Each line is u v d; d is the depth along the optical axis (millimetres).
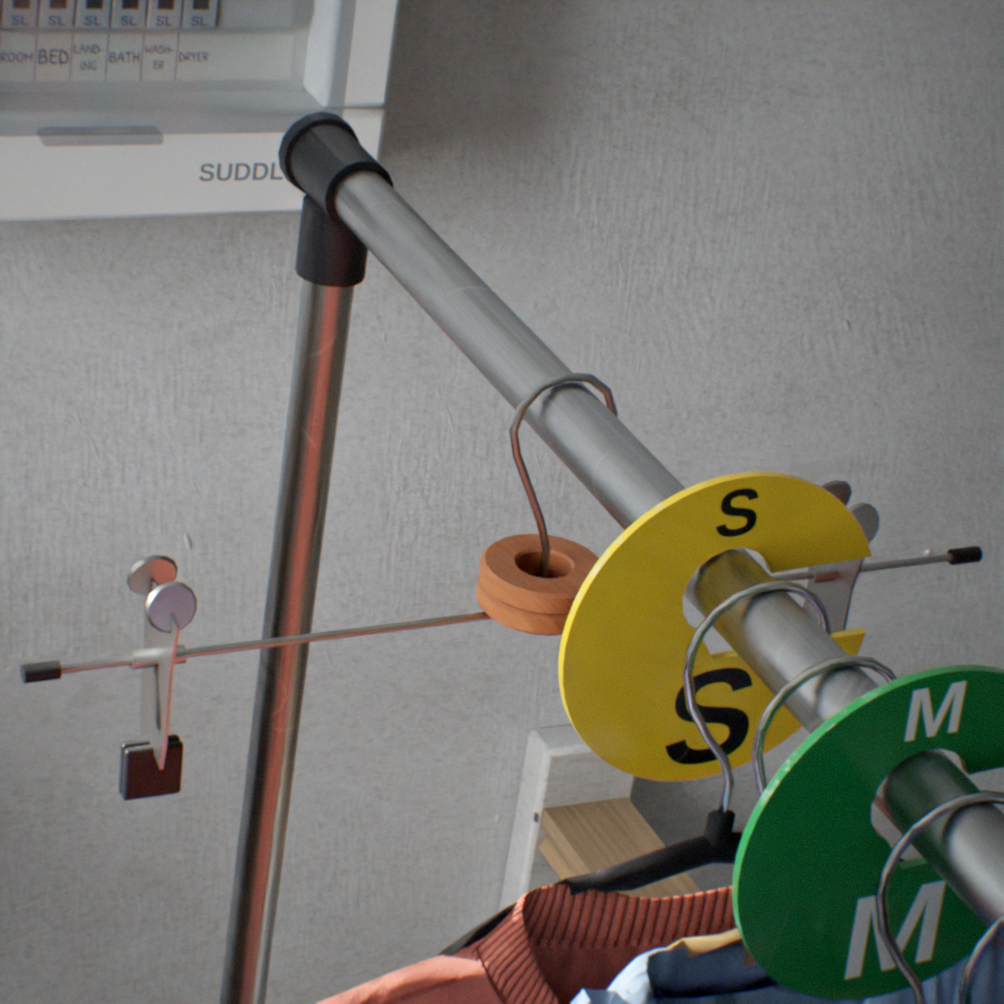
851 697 793
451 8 1428
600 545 1645
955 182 1623
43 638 1512
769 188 1569
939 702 760
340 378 1188
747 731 904
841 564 1052
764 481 854
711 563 860
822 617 856
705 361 1610
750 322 1610
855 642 905
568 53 1470
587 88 1486
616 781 1703
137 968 1655
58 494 1472
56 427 1451
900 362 1673
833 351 1647
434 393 1541
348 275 1157
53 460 1460
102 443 1468
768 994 876
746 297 1600
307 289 1166
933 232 1634
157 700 951
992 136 1618
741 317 1605
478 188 1488
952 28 1568
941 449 1722
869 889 786
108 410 1459
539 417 959
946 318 1671
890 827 1871
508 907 863
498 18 1442
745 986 869
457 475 1576
